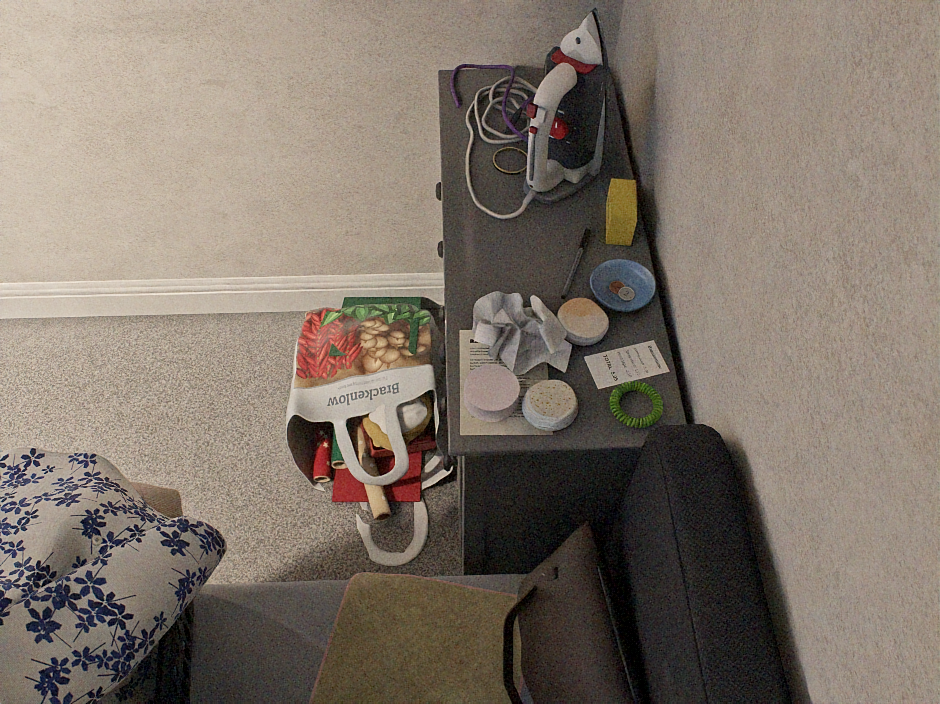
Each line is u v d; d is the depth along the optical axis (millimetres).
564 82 1228
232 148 1792
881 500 674
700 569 878
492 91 1547
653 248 1379
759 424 932
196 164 1825
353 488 1922
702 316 1127
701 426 1008
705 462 949
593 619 1110
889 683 669
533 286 1296
